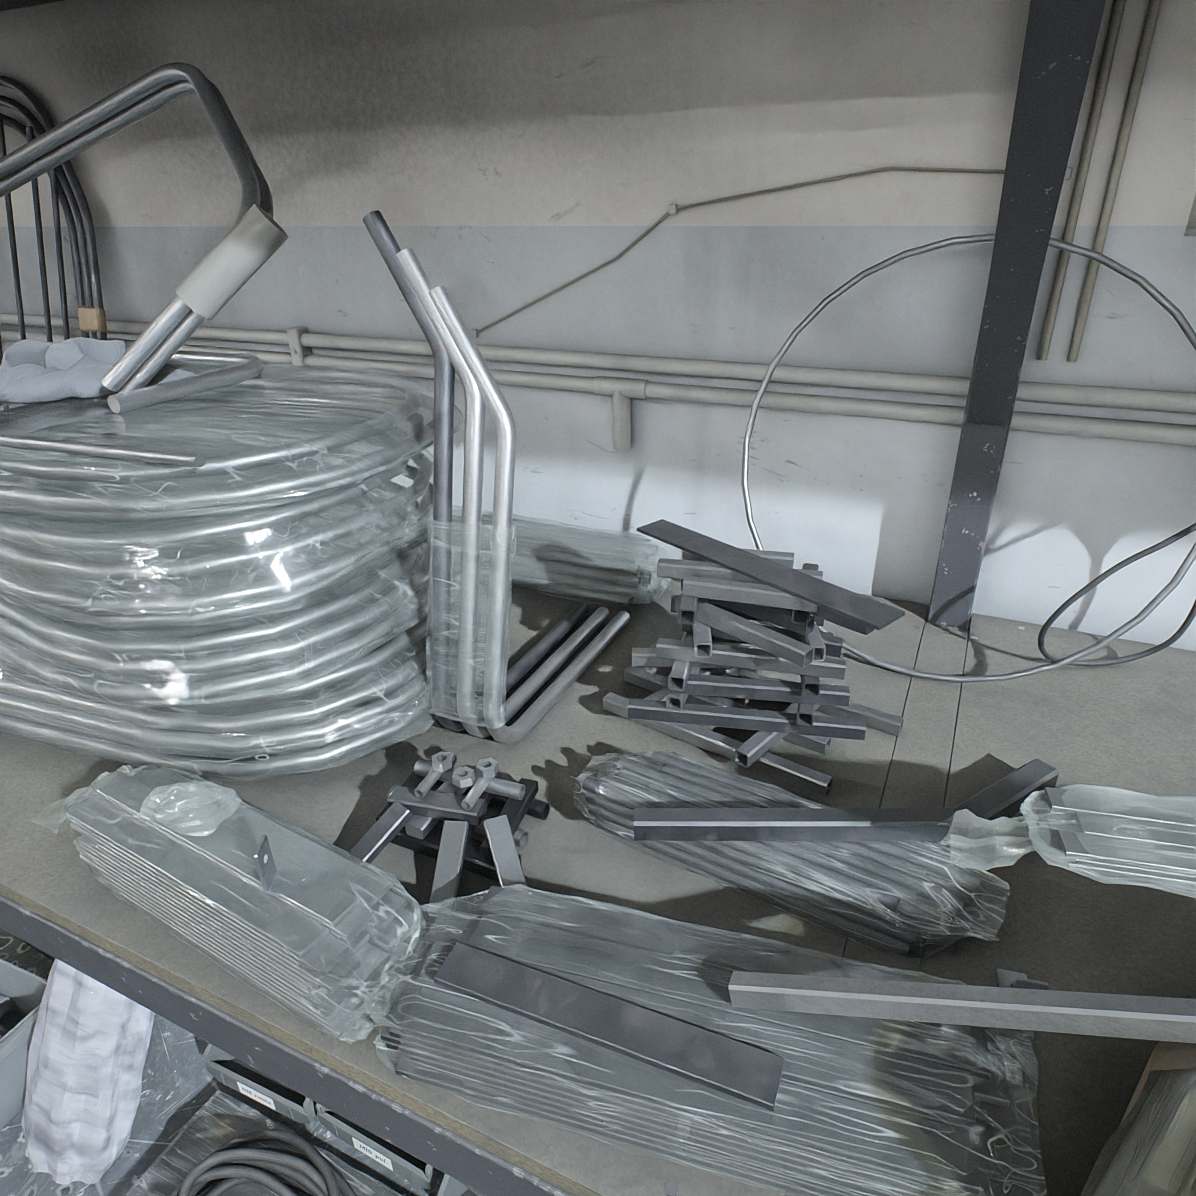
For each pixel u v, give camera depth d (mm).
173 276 1465
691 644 798
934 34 855
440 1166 539
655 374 1146
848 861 630
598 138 1046
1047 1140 489
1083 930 624
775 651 741
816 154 948
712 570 802
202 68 1258
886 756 817
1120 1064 530
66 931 667
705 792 701
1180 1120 380
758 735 799
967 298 942
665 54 973
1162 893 655
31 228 1574
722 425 1135
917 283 958
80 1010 1156
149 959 619
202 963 615
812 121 936
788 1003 486
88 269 1458
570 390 1195
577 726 873
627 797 698
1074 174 853
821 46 902
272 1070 595
